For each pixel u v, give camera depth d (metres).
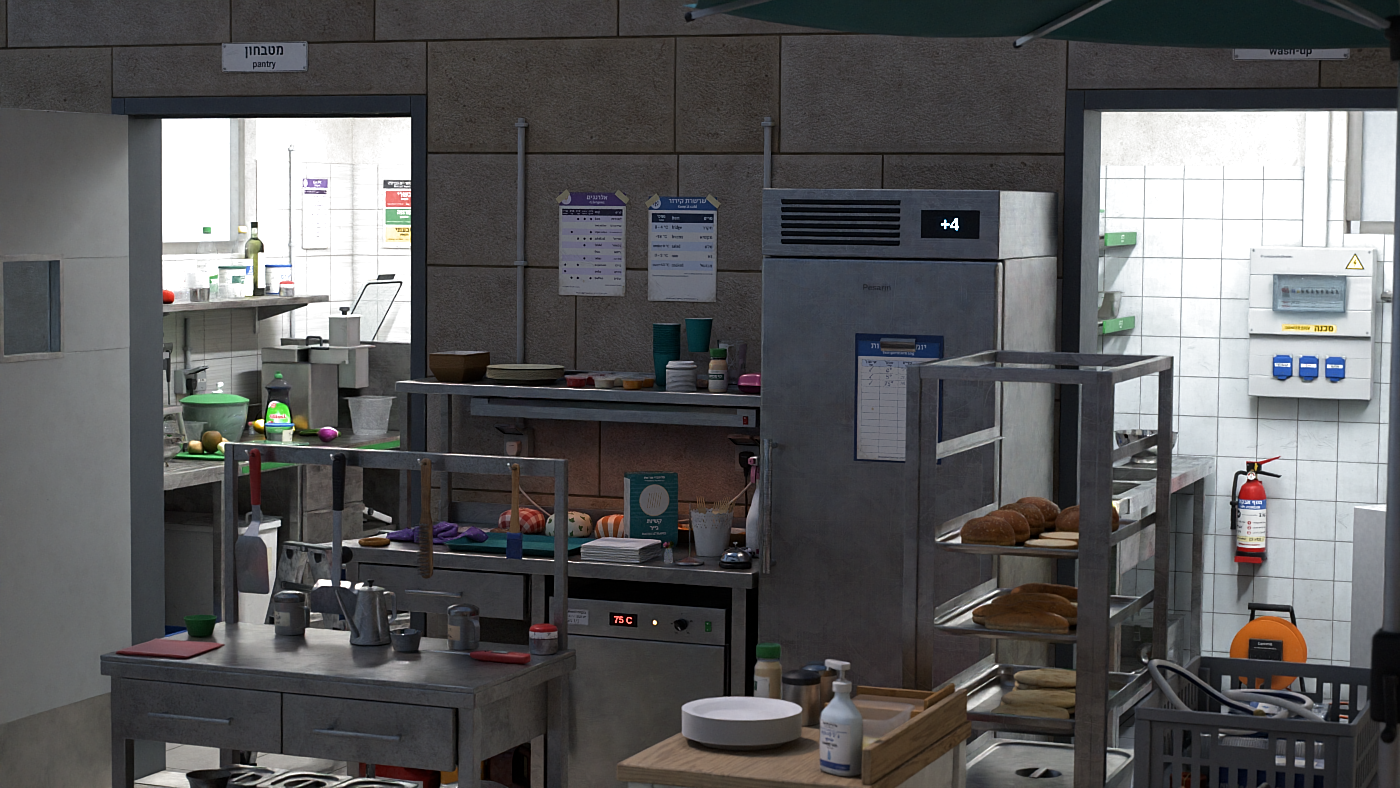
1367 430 9.556
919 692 4.729
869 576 6.459
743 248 7.230
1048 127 6.884
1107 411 4.722
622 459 7.408
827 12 4.158
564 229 7.427
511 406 7.221
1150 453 9.514
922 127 7.014
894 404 6.399
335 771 8.301
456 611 5.628
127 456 7.973
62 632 7.688
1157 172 9.786
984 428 5.375
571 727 6.805
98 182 7.779
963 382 6.336
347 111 7.663
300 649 5.621
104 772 7.913
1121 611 4.985
